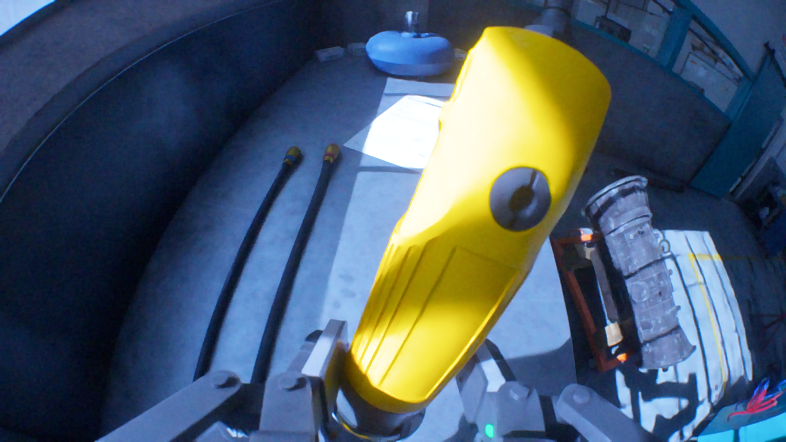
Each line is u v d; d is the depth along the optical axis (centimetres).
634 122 179.9
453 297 5.5
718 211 187.4
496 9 135.5
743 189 191.6
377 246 33.1
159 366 19.9
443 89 64.6
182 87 30.6
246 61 46.8
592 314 114.9
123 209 23.1
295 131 49.3
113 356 18.3
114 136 19.4
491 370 6.8
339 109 55.2
